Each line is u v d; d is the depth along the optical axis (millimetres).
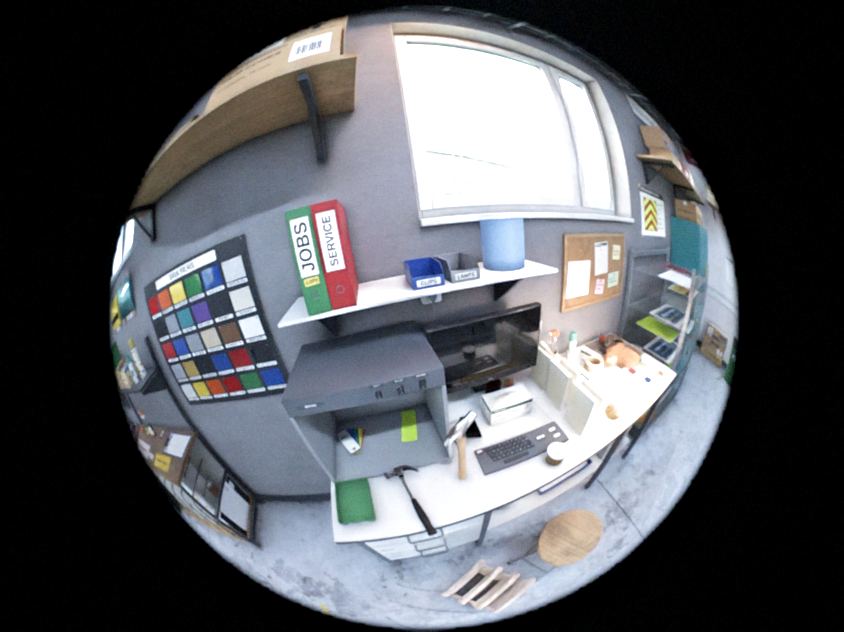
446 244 1013
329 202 591
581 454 749
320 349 897
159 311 703
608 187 1259
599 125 1050
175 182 510
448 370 1016
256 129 556
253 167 683
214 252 745
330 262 652
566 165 1155
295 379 717
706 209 1169
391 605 587
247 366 958
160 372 765
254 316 892
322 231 615
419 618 447
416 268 917
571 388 977
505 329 1016
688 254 1280
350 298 704
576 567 588
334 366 772
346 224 837
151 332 717
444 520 630
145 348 715
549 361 1086
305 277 647
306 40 239
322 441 829
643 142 1023
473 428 994
